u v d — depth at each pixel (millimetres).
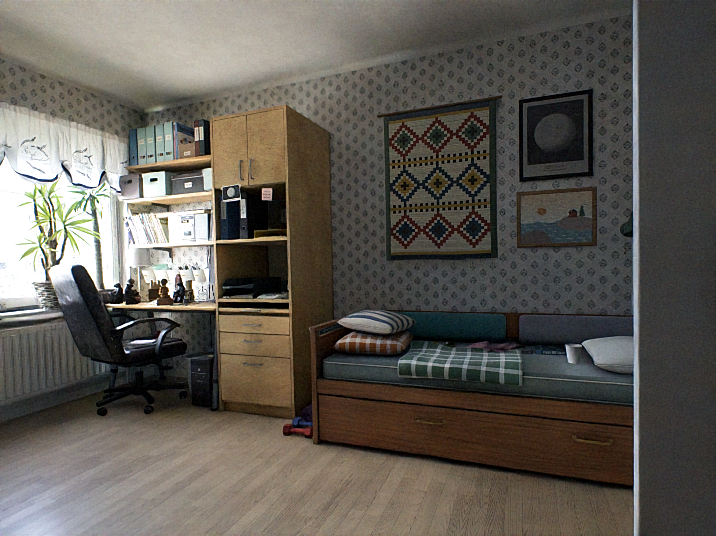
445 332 2685
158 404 3077
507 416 1962
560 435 1882
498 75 2738
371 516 1665
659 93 283
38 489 1927
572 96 2571
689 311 282
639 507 297
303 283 2792
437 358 2114
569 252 2625
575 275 2618
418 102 2937
